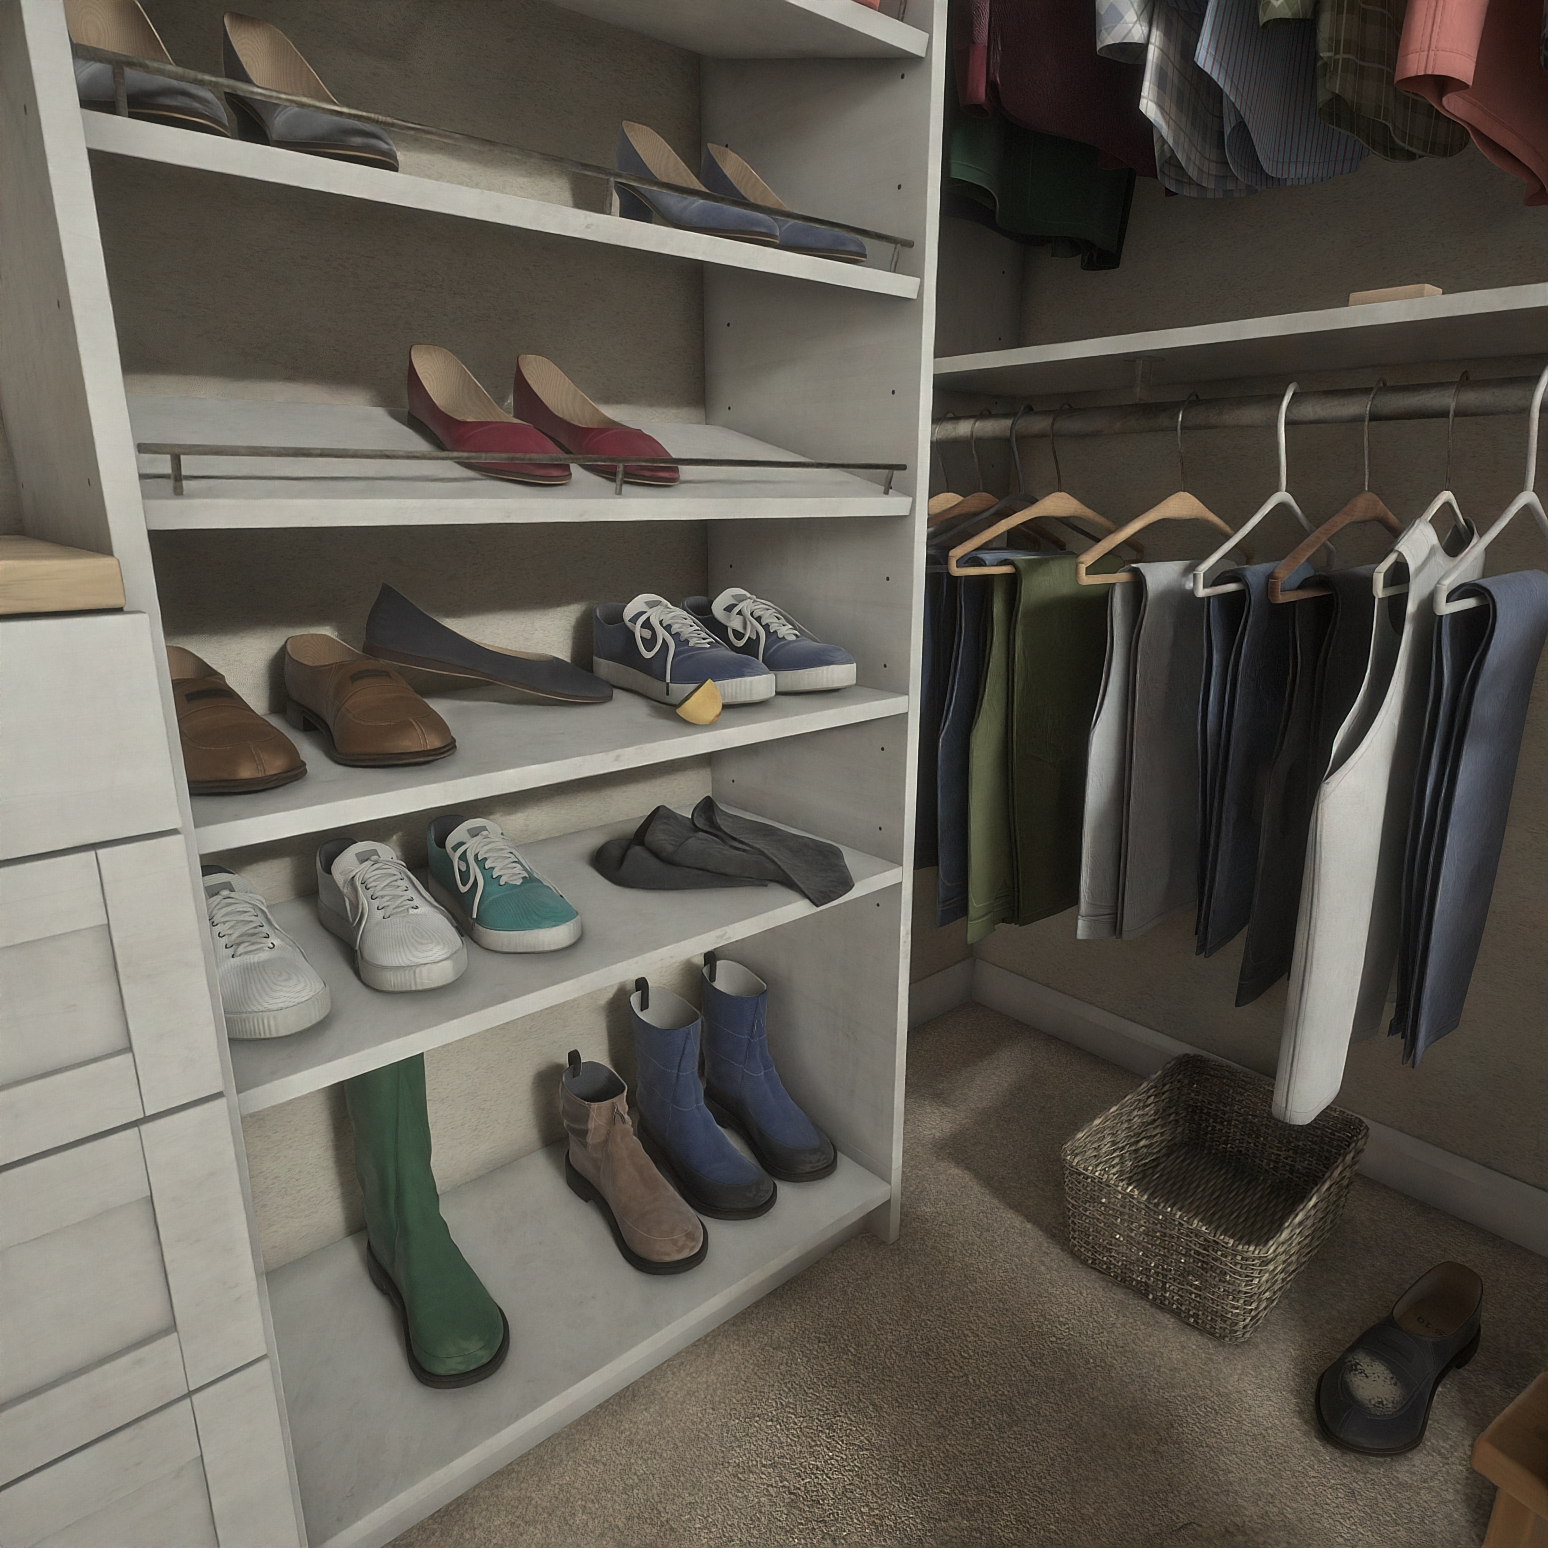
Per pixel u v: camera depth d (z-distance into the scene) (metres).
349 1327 1.072
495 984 0.893
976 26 1.032
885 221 1.037
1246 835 1.167
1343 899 0.941
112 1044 0.622
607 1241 1.196
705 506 0.902
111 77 0.619
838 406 1.129
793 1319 1.198
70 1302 0.636
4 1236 0.598
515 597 1.183
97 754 0.580
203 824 0.684
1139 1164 1.424
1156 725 1.222
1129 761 1.213
